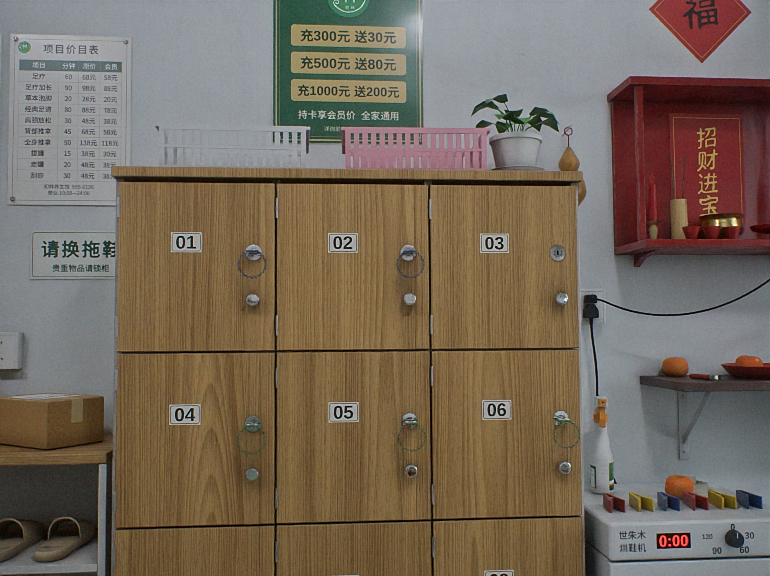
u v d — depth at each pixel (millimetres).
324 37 1923
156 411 1493
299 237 1534
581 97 1976
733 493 1765
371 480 1521
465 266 1559
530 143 1666
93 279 1849
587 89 1978
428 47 1949
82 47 1872
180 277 1510
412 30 1943
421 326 1545
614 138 1963
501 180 1573
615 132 1964
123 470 1482
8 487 1797
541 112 1695
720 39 2015
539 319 1566
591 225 1960
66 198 1850
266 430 1508
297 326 1524
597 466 1761
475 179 1567
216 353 1509
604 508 1627
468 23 1961
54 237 1844
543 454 1552
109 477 1555
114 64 1876
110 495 1562
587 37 1986
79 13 1880
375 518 1517
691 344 1966
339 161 1914
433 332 1546
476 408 1546
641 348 1955
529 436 1552
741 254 1972
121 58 1878
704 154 1980
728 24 2019
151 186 1514
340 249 1539
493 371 1552
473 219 1565
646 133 1971
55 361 1832
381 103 1927
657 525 1511
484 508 1536
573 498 1553
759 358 1857
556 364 1564
